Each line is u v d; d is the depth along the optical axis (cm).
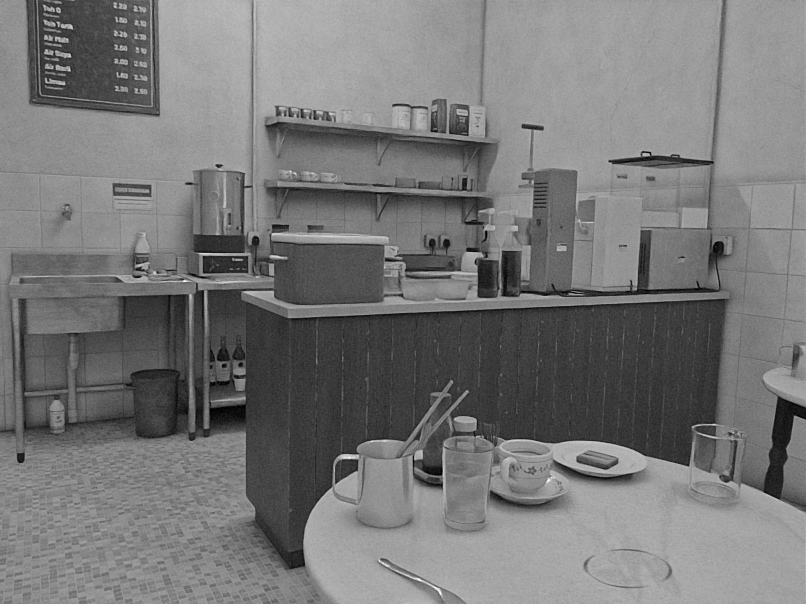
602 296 279.0
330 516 96.3
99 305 330.8
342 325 223.8
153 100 385.2
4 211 355.9
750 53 308.4
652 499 105.5
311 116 416.5
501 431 261.4
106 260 380.6
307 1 423.1
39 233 364.8
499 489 105.5
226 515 267.9
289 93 423.8
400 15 455.0
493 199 483.1
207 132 402.2
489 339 253.9
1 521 257.5
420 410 242.3
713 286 328.0
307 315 215.6
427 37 466.6
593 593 77.6
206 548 240.4
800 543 91.7
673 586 79.6
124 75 376.5
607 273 288.1
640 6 363.0
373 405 232.7
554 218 272.0
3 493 283.5
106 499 280.2
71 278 366.3
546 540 90.6
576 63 406.6
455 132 466.6
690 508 102.4
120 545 241.0
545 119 432.6
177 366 407.6
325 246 223.2
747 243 311.8
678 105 343.5
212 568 226.6
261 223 423.3
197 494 287.7
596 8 391.1
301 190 433.7
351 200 451.3
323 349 221.4
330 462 227.0
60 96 362.5
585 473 114.3
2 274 358.4
